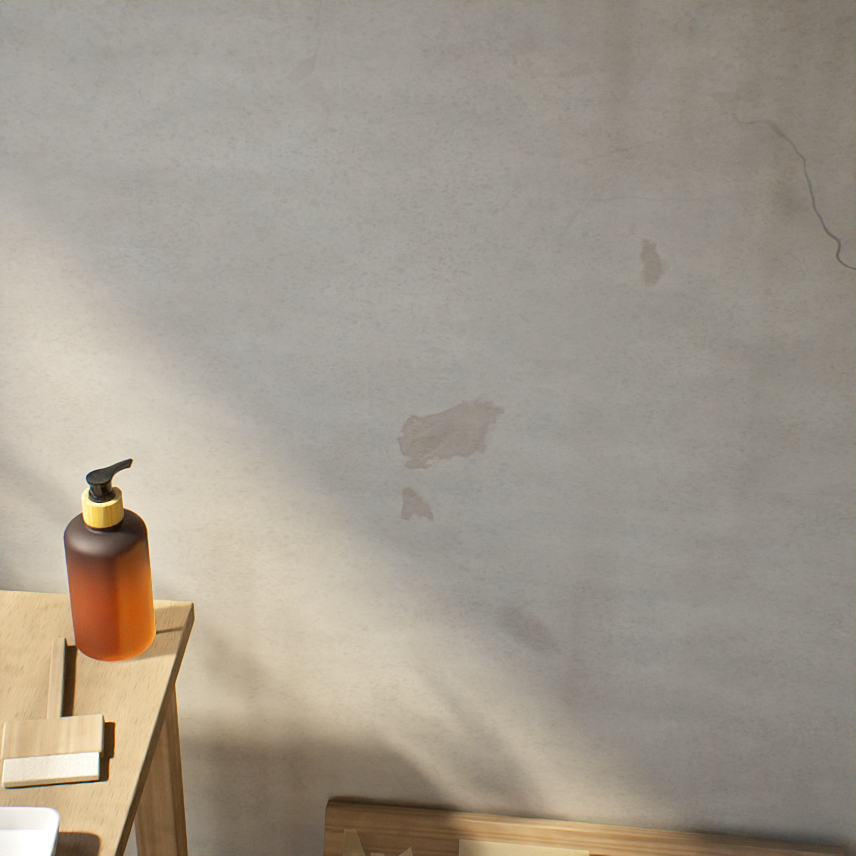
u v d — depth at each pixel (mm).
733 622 1917
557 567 1901
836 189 1657
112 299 1783
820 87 1609
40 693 1770
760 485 1827
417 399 1811
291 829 2127
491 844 2060
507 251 1718
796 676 1946
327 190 1702
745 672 1949
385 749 2051
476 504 1869
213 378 1819
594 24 1597
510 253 1719
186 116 1676
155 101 1672
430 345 1778
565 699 1991
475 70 1629
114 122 1686
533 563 1901
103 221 1740
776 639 1923
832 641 1918
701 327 1741
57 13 1637
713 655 1941
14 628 1851
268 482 1878
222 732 2060
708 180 1663
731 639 1928
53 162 1713
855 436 1788
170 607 1880
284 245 1736
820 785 2020
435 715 2019
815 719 1973
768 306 1723
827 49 1591
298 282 1755
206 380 1821
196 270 1758
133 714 1746
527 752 2035
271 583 1945
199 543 1926
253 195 1711
